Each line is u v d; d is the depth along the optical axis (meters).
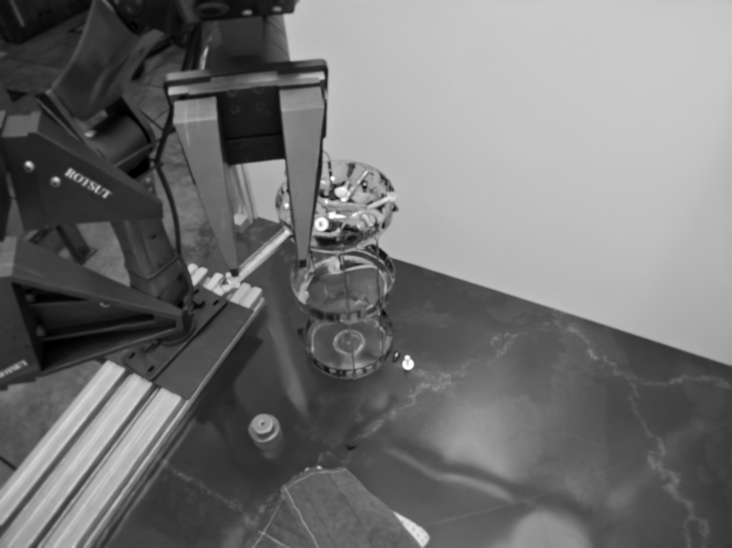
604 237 0.788
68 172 0.290
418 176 0.863
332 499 0.671
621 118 0.645
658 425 0.782
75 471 0.710
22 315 0.207
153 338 0.266
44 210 0.300
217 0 0.263
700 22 0.524
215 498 0.728
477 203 0.851
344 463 0.762
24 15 3.574
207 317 0.874
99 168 0.297
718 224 0.683
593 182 0.730
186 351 0.841
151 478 0.746
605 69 0.610
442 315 0.938
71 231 1.948
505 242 0.883
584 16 0.577
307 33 0.753
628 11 0.551
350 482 0.710
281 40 0.351
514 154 0.756
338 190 0.698
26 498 0.690
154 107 2.827
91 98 0.472
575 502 0.710
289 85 0.309
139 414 0.801
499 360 0.873
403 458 0.766
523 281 0.928
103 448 0.739
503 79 0.681
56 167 0.286
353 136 0.860
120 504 0.715
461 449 0.772
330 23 0.726
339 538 0.640
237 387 0.850
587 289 0.876
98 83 0.453
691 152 0.632
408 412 0.815
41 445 0.736
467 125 0.756
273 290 0.984
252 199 1.077
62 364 0.238
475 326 0.920
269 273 1.012
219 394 0.841
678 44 0.550
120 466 0.717
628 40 0.573
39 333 0.233
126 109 0.560
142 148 0.557
